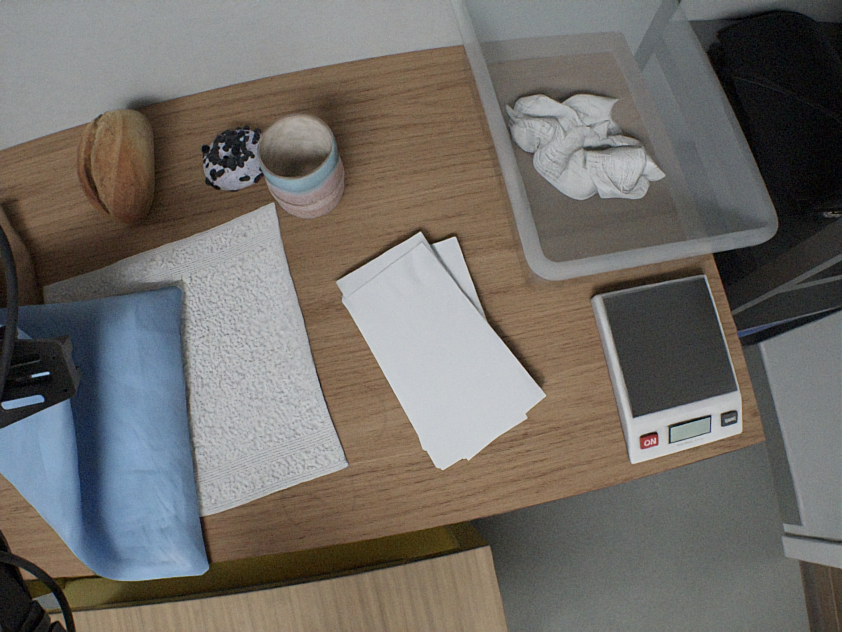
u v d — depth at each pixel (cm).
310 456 53.7
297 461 53.6
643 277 58.8
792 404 127.9
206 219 60.4
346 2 56.2
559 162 61.0
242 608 68.2
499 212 60.6
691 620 130.1
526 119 59.3
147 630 67.0
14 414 32.1
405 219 60.3
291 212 57.4
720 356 54.1
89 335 53.2
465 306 55.8
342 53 64.4
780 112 54.4
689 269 59.1
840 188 50.8
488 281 58.6
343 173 56.3
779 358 131.1
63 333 53.1
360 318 55.5
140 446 51.6
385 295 56.2
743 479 139.3
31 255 59.5
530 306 58.0
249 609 68.1
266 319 57.2
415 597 68.8
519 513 138.0
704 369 53.8
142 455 51.4
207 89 65.0
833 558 112.9
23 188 61.8
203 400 55.0
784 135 53.8
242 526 52.3
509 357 54.7
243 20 55.4
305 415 54.7
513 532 136.8
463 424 53.3
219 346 56.4
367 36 62.3
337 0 55.7
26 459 45.8
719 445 54.3
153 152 58.1
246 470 53.3
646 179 58.4
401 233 59.9
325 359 56.5
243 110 64.0
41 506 45.7
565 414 55.2
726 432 53.8
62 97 58.5
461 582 69.3
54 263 59.2
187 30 54.6
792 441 129.3
